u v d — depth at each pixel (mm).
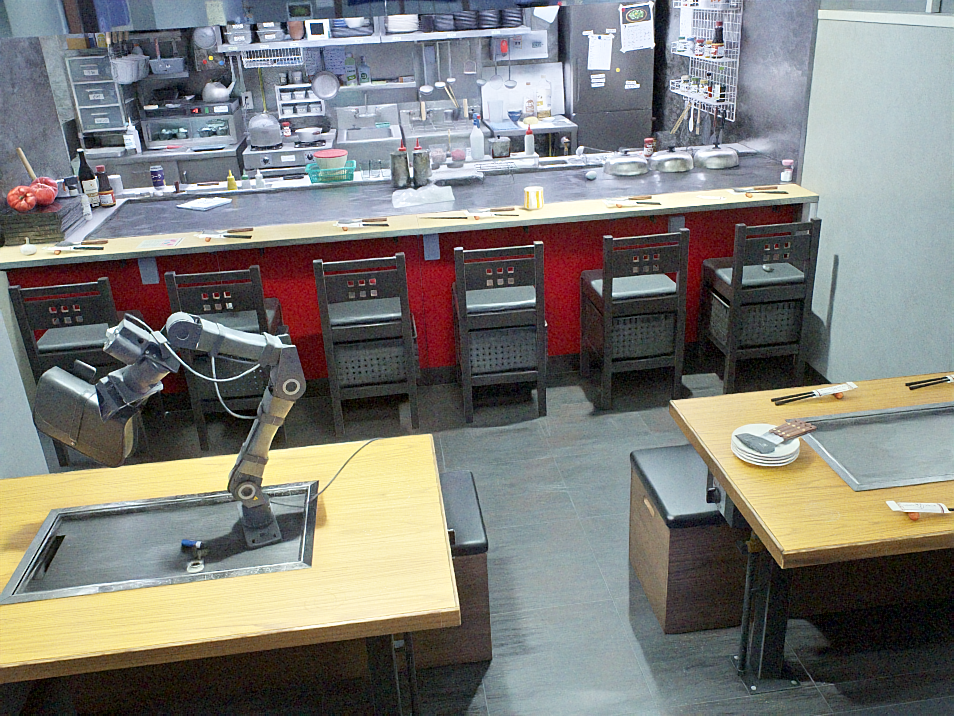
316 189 4446
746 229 3608
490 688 2375
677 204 3771
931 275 3076
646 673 2397
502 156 4614
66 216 3748
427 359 4122
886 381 2441
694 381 4081
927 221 3068
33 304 3347
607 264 3575
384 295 3521
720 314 3895
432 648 2427
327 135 6180
